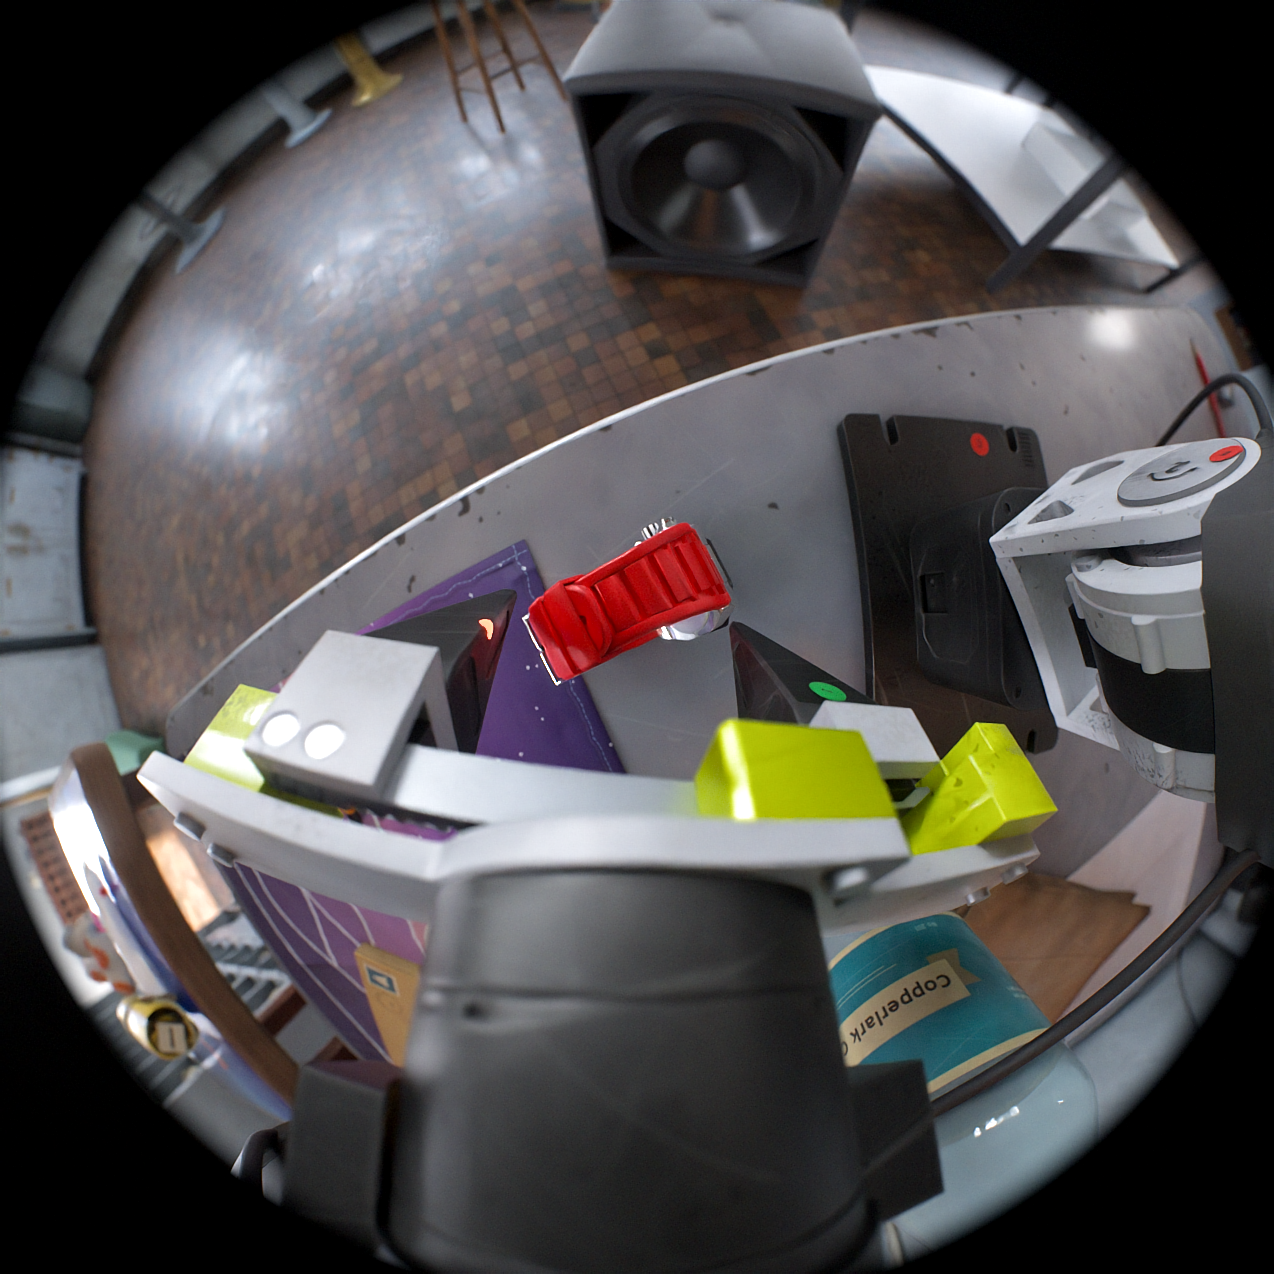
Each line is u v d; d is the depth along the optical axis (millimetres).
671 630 174
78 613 999
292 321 923
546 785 54
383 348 914
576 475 182
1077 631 89
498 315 890
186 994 154
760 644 119
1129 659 56
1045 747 167
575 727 190
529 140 824
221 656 1024
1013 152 494
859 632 179
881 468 164
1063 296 748
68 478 911
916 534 161
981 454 159
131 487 1029
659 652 186
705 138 479
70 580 956
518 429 911
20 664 582
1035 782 58
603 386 892
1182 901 171
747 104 347
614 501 182
